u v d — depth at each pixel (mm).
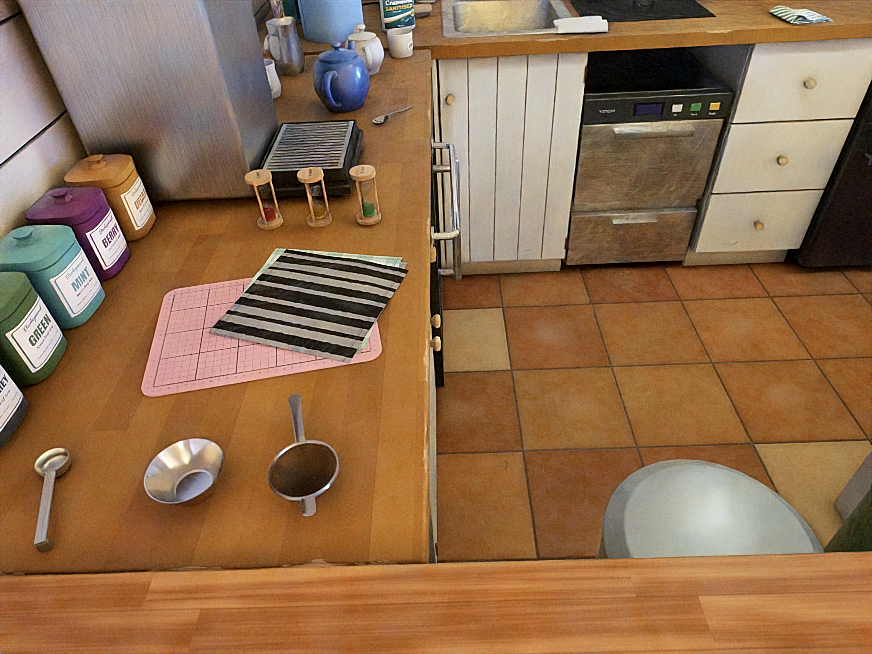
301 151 1102
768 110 1898
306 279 879
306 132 1168
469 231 2195
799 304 2165
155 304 860
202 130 975
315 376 735
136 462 648
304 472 624
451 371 1989
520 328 2136
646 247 2282
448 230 2186
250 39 1056
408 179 1115
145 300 868
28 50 911
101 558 564
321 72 1317
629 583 503
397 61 1643
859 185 2031
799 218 2162
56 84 926
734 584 499
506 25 2145
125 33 877
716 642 465
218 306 845
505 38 1758
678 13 1849
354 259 913
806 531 844
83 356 782
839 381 1877
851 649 457
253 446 657
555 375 1953
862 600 484
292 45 1549
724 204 2122
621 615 484
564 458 1705
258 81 1093
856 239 2176
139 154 1002
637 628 476
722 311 2155
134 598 513
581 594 498
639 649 464
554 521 1557
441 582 512
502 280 2356
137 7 854
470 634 478
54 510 607
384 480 616
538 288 2307
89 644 486
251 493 611
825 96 1869
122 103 945
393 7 1809
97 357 779
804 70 1817
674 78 2001
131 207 960
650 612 485
